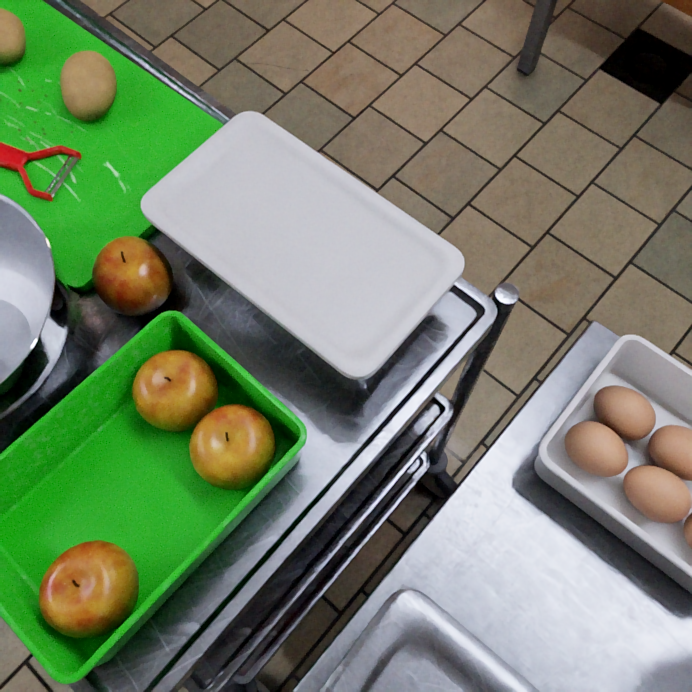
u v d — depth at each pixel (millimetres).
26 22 827
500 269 1672
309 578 869
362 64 1947
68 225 709
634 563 572
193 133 757
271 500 605
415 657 455
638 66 1936
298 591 863
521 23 2006
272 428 629
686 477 571
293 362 659
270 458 574
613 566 571
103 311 683
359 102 1890
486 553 576
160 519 597
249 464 554
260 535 593
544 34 1811
